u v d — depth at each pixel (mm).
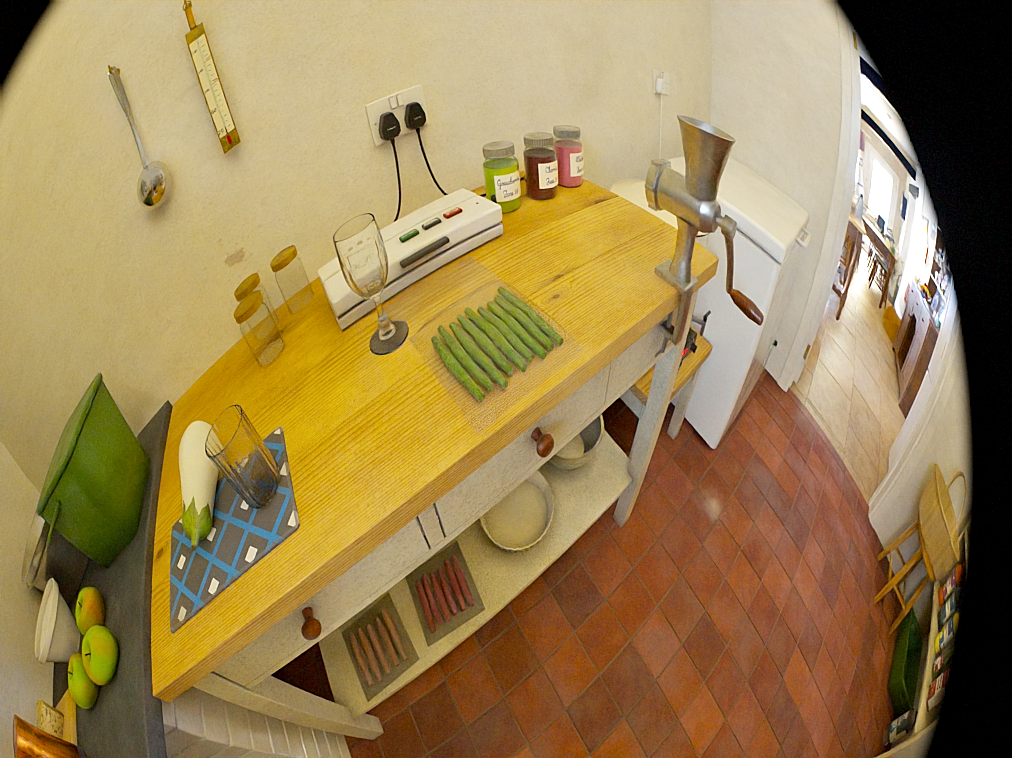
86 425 343
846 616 617
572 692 972
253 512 417
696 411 1211
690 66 748
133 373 561
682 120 278
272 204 585
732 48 579
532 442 516
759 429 1188
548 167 631
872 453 797
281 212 607
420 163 701
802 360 1114
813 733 518
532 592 1167
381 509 379
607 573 1126
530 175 663
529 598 1159
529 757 908
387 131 594
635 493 1050
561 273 526
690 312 594
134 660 322
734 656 830
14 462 339
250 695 490
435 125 658
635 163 979
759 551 954
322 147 573
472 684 1063
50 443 437
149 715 289
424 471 391
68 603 424
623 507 1123
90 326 429
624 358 541
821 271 721
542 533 982
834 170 394
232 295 640
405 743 1008
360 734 919
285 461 447
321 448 448
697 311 1012
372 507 383
